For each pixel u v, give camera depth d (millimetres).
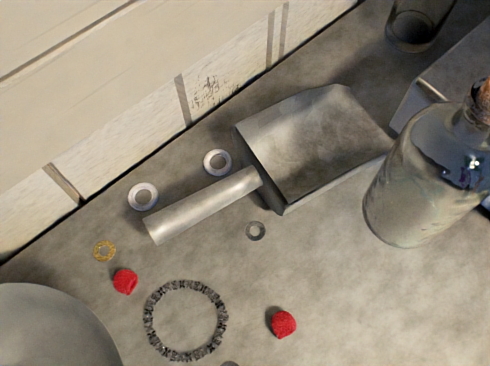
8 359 369
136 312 392
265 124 438
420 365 374
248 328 387
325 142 461
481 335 384
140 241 420
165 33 328
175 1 312
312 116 462
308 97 443
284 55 530
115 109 351
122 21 292
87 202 466
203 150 461
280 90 492
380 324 388
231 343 381
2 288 338
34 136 311
